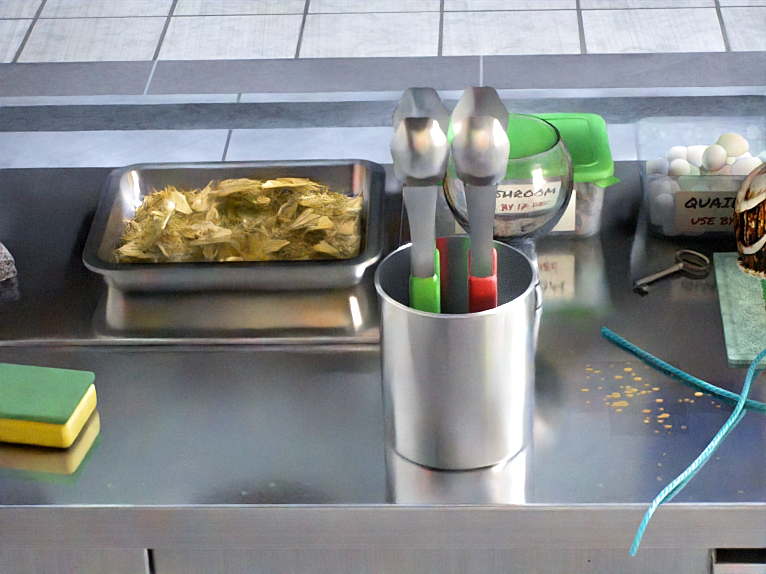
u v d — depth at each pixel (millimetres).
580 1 4430
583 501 1409
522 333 1414
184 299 1664
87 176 1870
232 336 1610
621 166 1861
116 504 1427
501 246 1465
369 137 3865
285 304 1651
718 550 1454
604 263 1703
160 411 1529
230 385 1558
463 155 1347
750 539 1413
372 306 1643
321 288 1666
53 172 1880
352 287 1671
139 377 1573
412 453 1453
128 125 3946
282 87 4083
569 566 1448
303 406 1528
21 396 1496
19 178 1871
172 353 1602
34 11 4497
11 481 1456
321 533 1427
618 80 4052
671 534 1414
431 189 1361
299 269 1635
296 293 1666
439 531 1422
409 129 1339
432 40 4269
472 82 4070
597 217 1775
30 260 1732
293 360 1586
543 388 1538
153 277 1659
